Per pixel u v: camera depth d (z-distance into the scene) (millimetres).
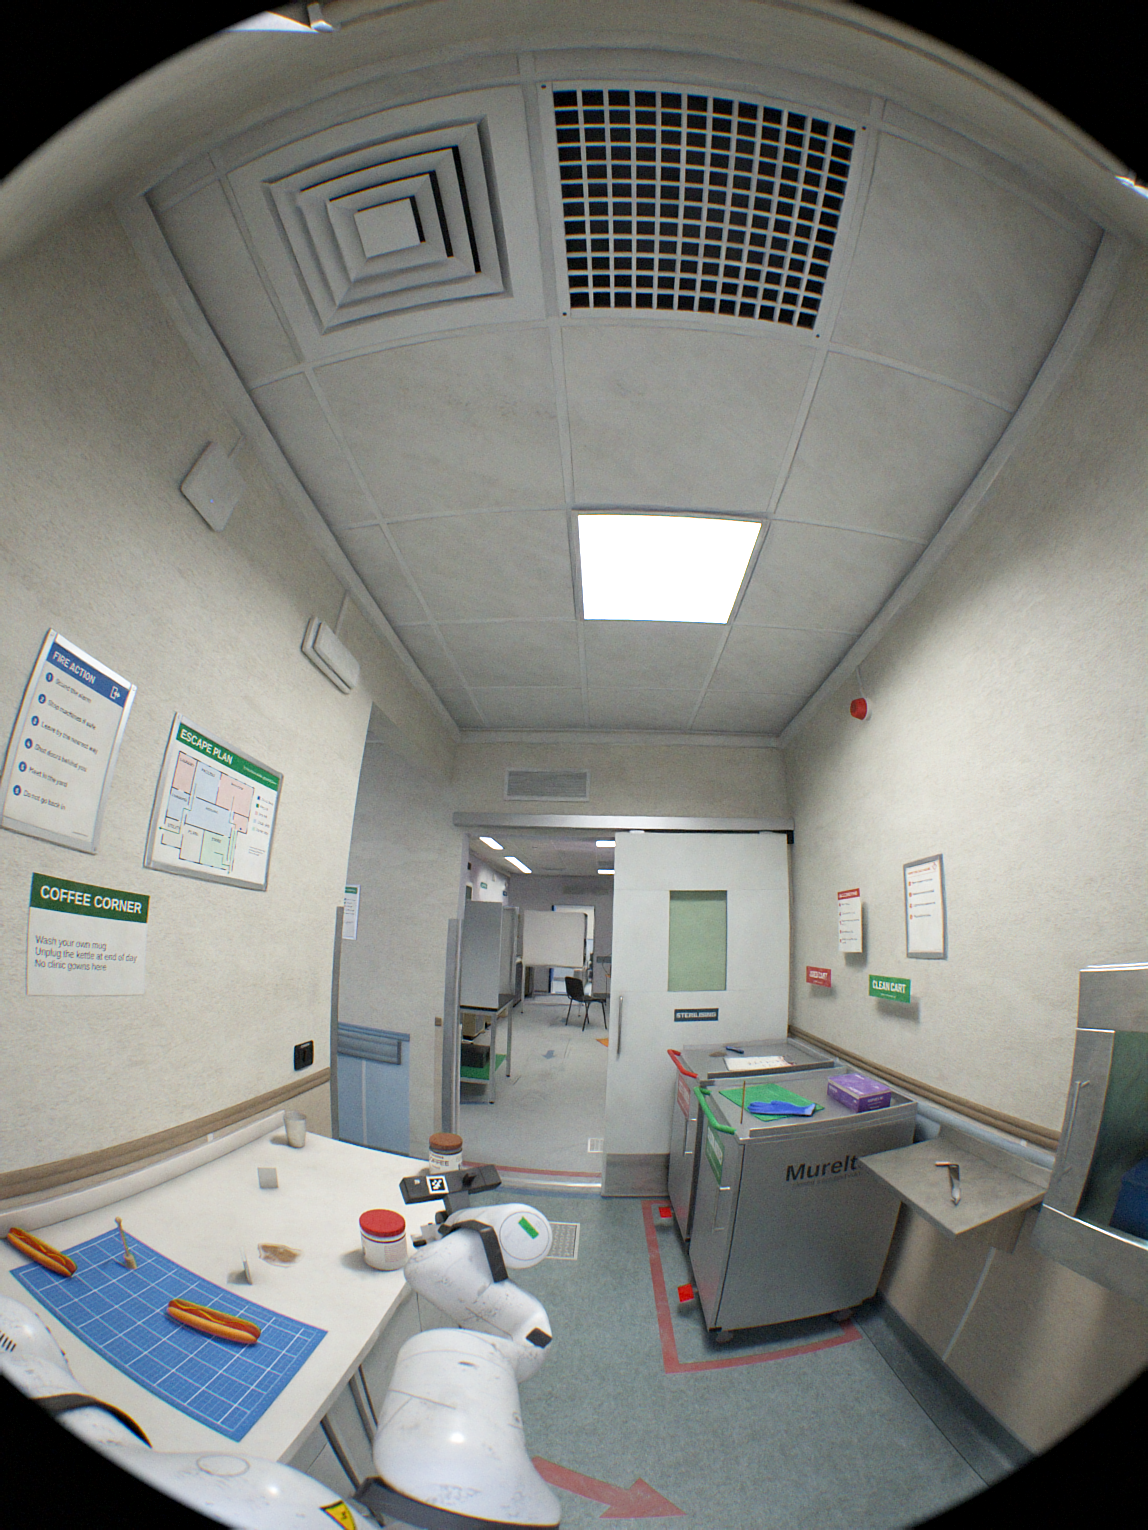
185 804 899
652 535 1442
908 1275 824
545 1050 5633
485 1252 317
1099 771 684
